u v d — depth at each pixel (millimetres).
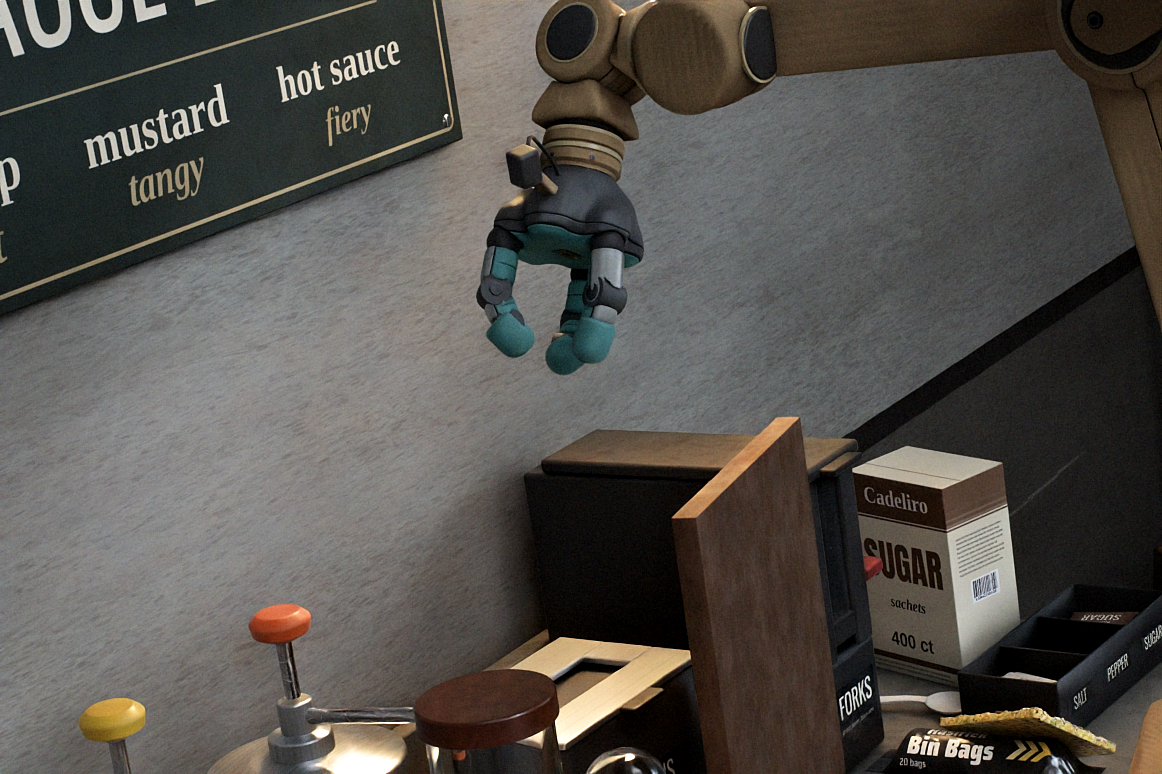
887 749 2389
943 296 3168
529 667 2259
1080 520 3502
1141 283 3649
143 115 2040
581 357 1940
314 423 2236
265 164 2155
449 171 2379
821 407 2935
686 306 2705
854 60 1922
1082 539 3509
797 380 2891
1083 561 3513
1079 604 2551
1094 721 2384
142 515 2071
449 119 2349
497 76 2435
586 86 1997
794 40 1946
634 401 2631
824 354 2938
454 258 2388
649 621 2381
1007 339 3312
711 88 1936
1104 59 1748
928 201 3132
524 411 2480
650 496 2342
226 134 2117
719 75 1929
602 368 2584
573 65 1999
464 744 1698
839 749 2246
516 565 2476
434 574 2374
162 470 2088
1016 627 2463
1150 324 3678
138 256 2039
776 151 2844
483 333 2426
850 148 2976
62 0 1968
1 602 1953
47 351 1985
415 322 2344
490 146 2428
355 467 2281
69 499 2006
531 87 2478
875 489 2512
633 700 2158
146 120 2043
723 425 2769
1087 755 2260
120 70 2019
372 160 2266
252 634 1999
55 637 1998
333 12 2220
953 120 3179
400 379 2329
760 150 2817
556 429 2523
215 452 2137
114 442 2044
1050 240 3408
